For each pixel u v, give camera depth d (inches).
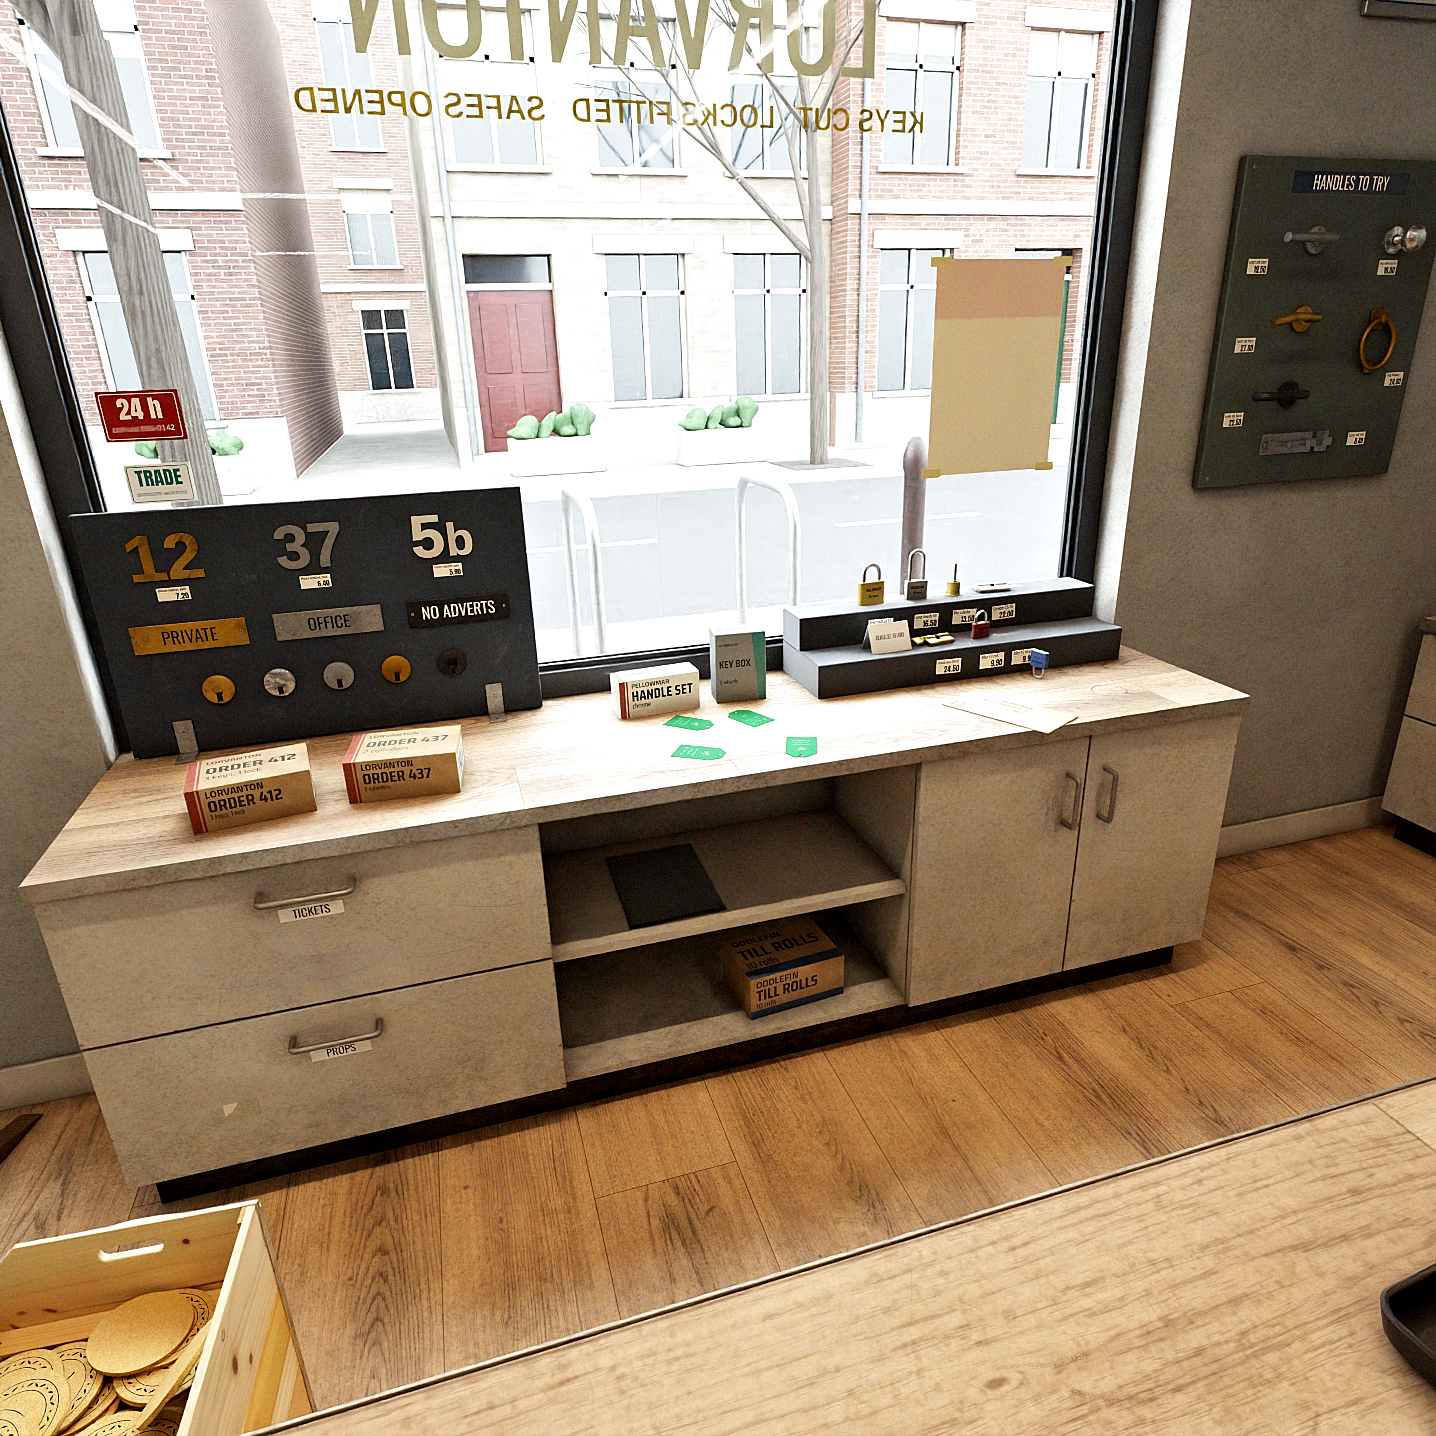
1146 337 75.99
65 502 60.83
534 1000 61.80
